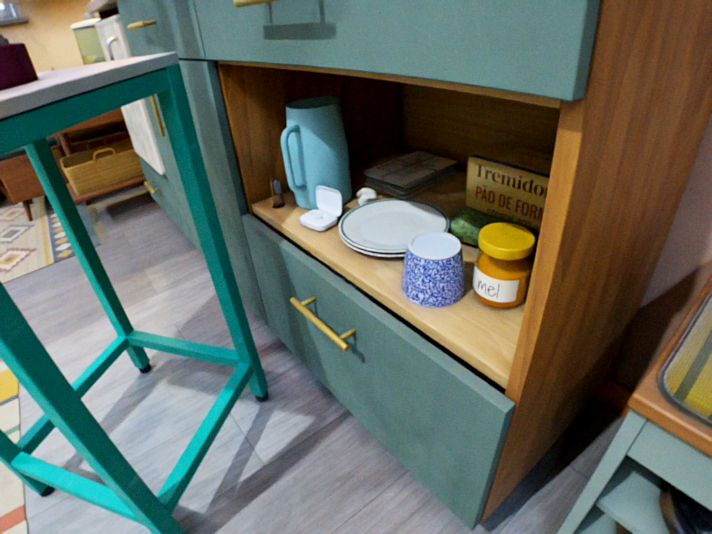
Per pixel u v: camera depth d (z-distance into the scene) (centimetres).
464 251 61.0
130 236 166.2
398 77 35.9
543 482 70.2
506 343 44.9
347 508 70.0
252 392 90.1
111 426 87.4
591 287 40.6
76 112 39.9
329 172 71.9
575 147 25.7
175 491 61.1
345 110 85.9
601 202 32.4
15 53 41.7
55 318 122.7
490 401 41.0
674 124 38.7
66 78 40.5
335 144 70.2
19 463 65.5
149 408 91.4
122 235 167.7
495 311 49.4
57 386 40.3
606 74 24.1
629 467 52.1
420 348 48.2
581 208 29.9
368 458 78.1
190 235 134.4
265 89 73.0
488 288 48.3
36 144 67.0
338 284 60.0
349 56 37.0
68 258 155.2
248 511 70.4
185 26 66.6
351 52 36.6
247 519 69.2
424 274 49.1
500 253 45.1
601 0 20.8
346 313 60.1
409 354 50.4
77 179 162.5
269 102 74.5
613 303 51.3
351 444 81.0
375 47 33.9
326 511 69.7
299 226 71.5
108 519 69.6
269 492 73.4
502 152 65.6
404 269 51.9
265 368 100.1
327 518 68.7
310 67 45.8
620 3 21.8
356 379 67.5
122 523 69.0
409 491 71.7
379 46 33.5
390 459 77.5
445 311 50.3
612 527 57.3
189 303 124.4
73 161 187.1
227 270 72.2
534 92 24.6
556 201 28.5
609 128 27.6
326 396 91.8
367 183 83.9
